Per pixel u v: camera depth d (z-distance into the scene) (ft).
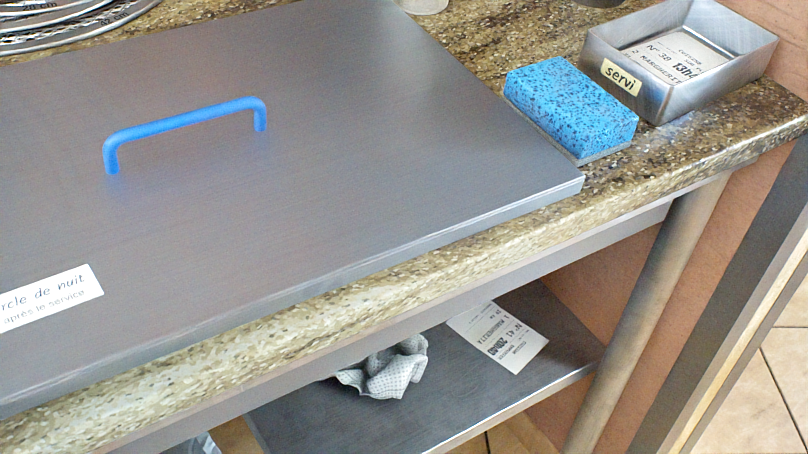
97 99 2.249
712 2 2.802
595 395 3.774
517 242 2.117
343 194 2.077
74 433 1.626
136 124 2.191
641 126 2.504
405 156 2.204
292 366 2.086
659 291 3.242
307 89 2.371
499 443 5.036
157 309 1.770
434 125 2.310
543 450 4.851
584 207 2.222
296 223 1.990
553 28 2.856
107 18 2.598
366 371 3.529
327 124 2.268
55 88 2.265
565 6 2.970
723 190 3.173
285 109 2.297
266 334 1.827
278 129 2.233
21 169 2.030
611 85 2.579
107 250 1.873
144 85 2.312
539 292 4.006
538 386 3.618
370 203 2.064
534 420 4.865
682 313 3.569
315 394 3.481
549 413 4.705
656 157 2.405
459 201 2.100
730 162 2.527
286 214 2.008
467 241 2.090
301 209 2.025
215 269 1.864
